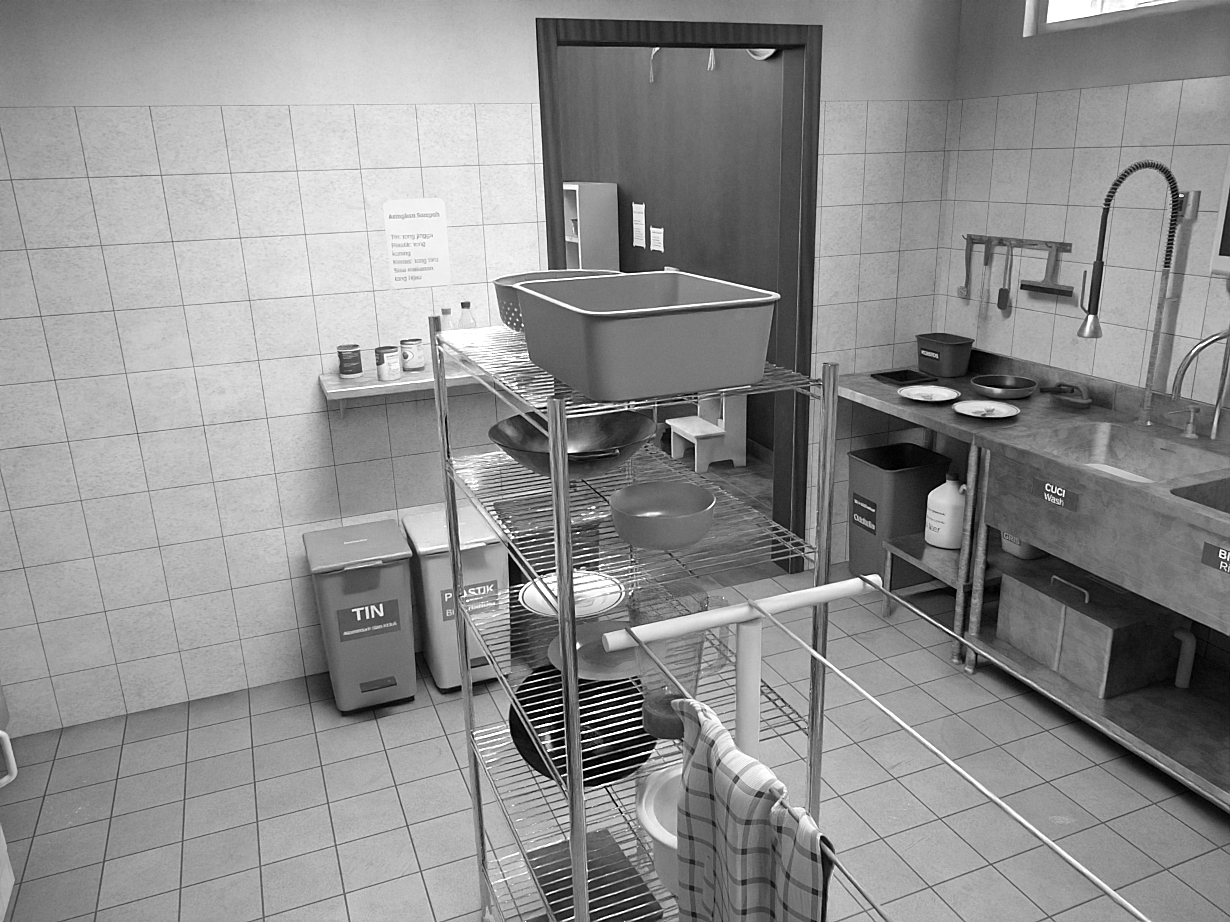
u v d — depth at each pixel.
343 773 2.969
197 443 3.168
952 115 3.942
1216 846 2.557
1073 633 3.020
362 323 3.265
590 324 1.277
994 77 3.708
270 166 3.022
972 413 3.403
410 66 3.097
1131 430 3.175
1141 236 3.213
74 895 2.501
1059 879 2.458
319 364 3.248
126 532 3.160
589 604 2.036
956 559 3.559
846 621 3.833
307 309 3.184
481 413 3.518
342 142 3.083
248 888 2.507
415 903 2.440
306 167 3.062
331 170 3.093
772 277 5.437
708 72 5.785
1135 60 3.141
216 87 2.905
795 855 0.848
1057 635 3.084
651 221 6.860
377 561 3.102
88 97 2.788
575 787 1.407
